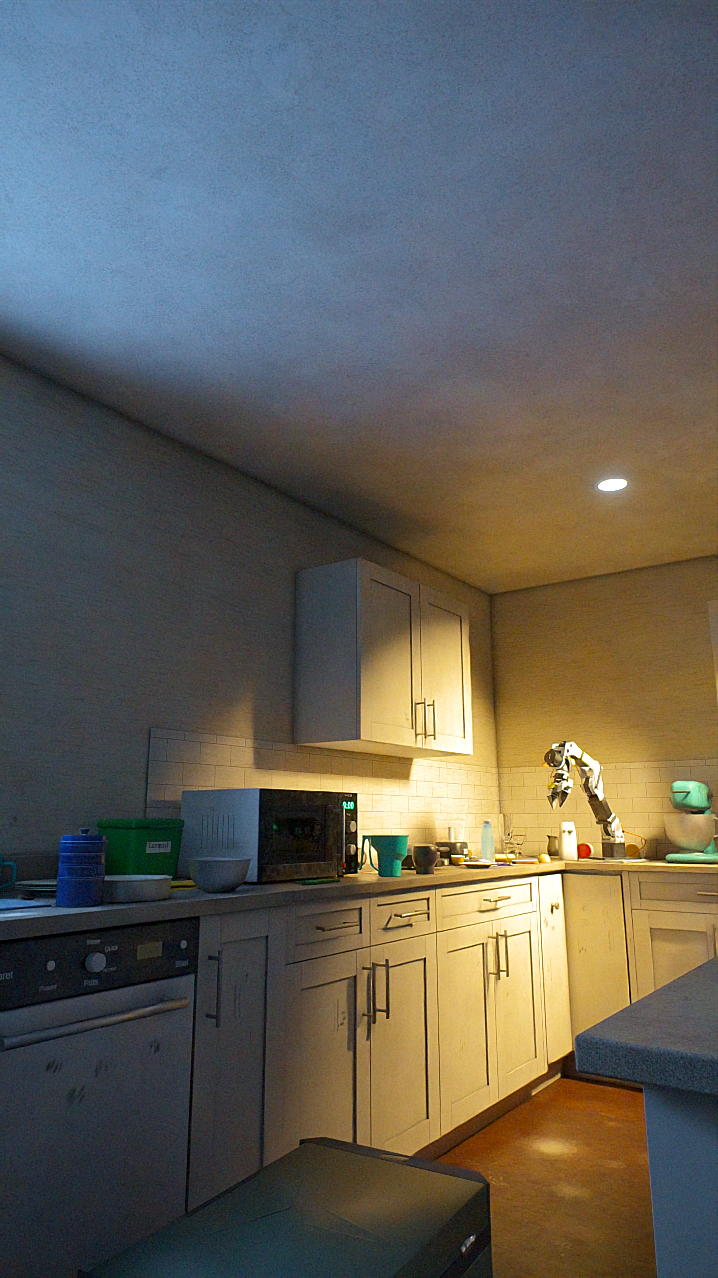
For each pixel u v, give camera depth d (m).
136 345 2.337
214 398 2.629
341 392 2.593
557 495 3.412
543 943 3.461
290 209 1.819
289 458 3.063
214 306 2.161
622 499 3.456
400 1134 2.467
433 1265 1.286
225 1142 1.908
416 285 2.077
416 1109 2.558
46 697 2.349
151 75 1.493
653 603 4.312
